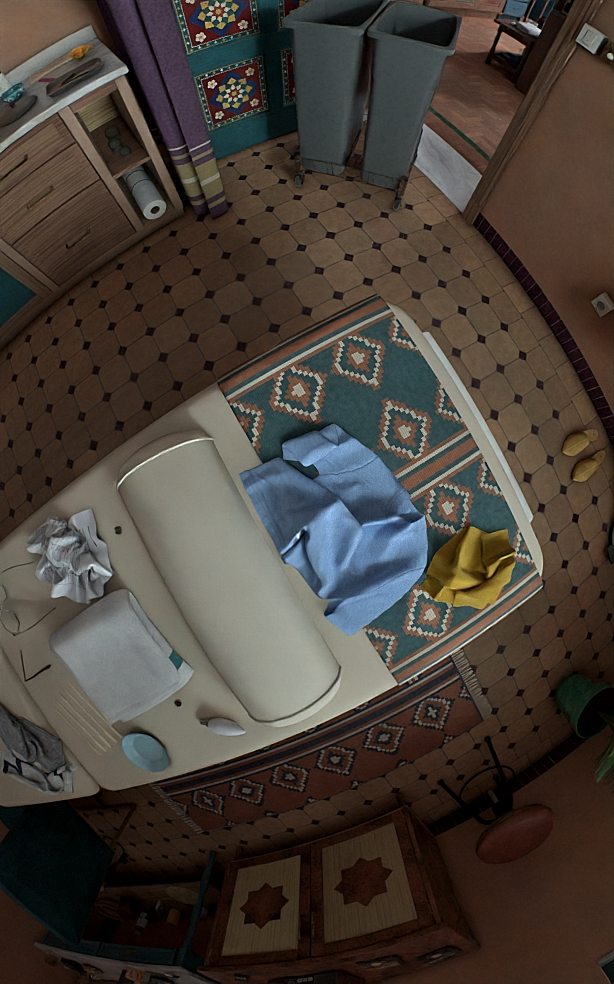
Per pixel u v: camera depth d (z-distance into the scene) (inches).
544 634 52.84
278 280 55.00
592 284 40.10
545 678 52.49
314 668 22.11
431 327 54.69
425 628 25.03
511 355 54.54
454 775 51.80
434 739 51.95
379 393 25.64
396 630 25.03
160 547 21.58
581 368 52.62
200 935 35.35
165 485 21.42
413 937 20.55
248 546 22.89
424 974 18.63
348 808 51.60
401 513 24.85
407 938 20.69
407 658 24.88
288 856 44.04
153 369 54.49
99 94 23.17
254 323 54.72
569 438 53.22
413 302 54.85
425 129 56.66
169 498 21.37
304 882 36.75
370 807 51.60
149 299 54.96
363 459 25.30
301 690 21.13
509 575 24.58
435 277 55.03
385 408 25.60
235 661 21.05
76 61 21.23
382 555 24.90
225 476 24.32
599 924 13.63
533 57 44.63
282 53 35.68
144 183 46.82
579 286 42.77
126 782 24.46
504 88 57.97
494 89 57.82
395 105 32.55
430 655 24.80
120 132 37.79
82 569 22.73
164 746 24.66
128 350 54.61
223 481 23.67
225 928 29.03
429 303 54.86
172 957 22.33
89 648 23.02
